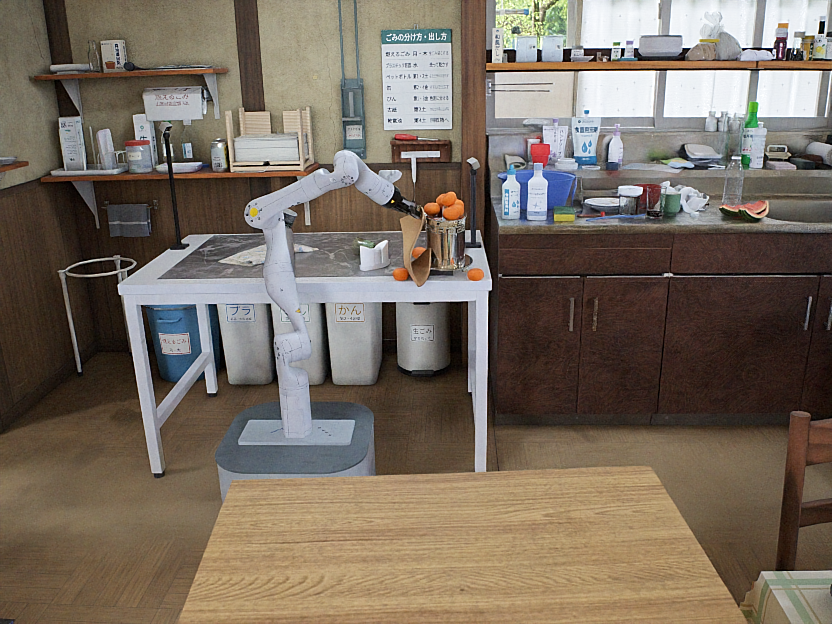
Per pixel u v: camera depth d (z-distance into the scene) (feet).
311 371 11.053
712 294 8.833
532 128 11.343
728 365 9.120
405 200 7.442
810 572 3.218
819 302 8.802
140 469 8.855
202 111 10.916
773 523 7.538
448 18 10.636
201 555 7.260
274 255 7.323
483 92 10.260
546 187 8.710
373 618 2.520
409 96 10.990
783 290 8.775
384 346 12.328
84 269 12.136
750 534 7.376
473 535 2.961
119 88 11.166
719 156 10.388
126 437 9.638
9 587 6.797
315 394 10.817
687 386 9.237
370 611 2.553
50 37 10.942
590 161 10.886
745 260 8.678
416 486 3.317
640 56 10.229
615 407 9.376
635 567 2.743
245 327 10.850
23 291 10.374
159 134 11.371
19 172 10.261
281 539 2.958
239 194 11.625
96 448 9.363
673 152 11.005
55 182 11.232
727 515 7.704
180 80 11.090
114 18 10.832
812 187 10.161
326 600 2.611
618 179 10.259
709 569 2.716
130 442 9.506
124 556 7.250
